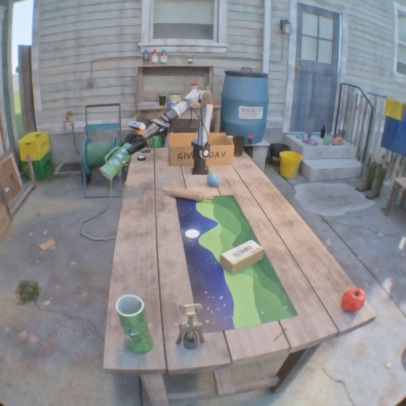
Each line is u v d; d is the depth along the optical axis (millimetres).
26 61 2911
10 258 1741
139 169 1496
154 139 3141
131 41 3140
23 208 2457
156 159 1642
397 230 2206
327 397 869
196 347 538
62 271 1728
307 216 2539
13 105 2841
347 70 3714
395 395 723
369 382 877
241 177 1433
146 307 649
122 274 760
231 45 3361
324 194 2961
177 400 842
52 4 2719
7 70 2594
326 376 999
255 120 3126
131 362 484
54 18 2811
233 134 3234
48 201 2637
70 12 2823
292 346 526
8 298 1366
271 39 3395
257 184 1360
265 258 846
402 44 3663
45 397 798
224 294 704
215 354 520
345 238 2172
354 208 2651
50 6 2722
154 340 551
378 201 2783
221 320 617
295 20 3286
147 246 894
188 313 494
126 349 517
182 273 782
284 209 1136
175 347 536
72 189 2924
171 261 830
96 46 3089
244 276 771
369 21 3401
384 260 1830
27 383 838
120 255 840
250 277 766
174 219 1056
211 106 1350
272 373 1075
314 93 3824
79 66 3148
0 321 1167
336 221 2437
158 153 1739
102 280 1705
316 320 593
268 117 3834
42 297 1459
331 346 1186
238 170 1518
